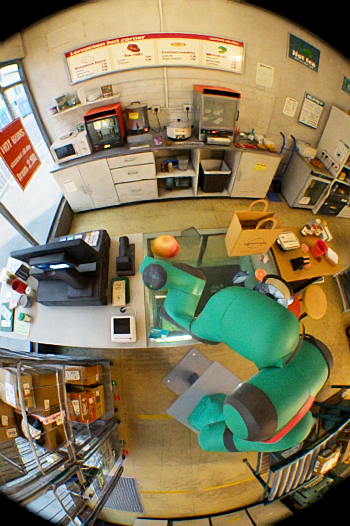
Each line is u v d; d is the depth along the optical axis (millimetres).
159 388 1441
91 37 471
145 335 830
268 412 141
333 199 1870
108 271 987
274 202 2388
